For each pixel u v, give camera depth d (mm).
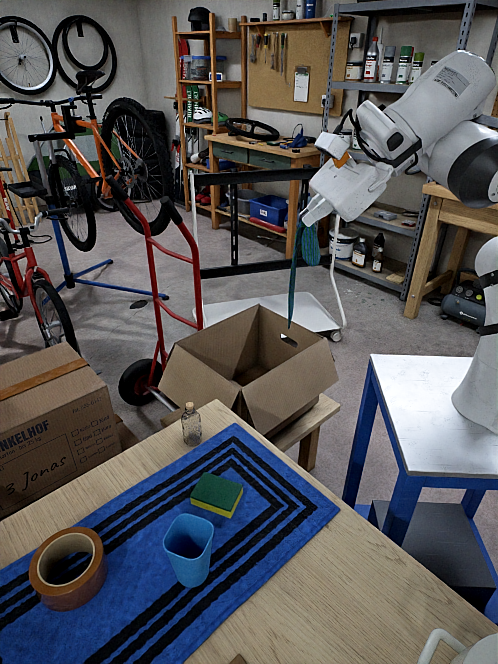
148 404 2155
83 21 4439
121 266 3571
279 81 3708
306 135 3745
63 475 1324
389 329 2779
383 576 667
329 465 1843
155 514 748
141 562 677
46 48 4343
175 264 3618
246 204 4046
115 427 1387
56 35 4379
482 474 839
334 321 2670
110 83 4915
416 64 2517
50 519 743
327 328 2599
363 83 2745
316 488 802
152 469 835
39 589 595
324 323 2648
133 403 2084
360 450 1327
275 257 3768
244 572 666
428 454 877
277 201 4067
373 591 648
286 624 609
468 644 590
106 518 741
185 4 4260
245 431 917
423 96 585
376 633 600
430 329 2785
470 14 2192
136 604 625
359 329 2776
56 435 1247
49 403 1223
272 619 614
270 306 2823
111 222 4518
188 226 4436
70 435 1280
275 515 749
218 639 592
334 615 619
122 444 1490
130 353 2524
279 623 610
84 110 4905
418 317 2913
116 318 2860
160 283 3310
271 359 1726
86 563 675
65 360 1398
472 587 1184
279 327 1612
